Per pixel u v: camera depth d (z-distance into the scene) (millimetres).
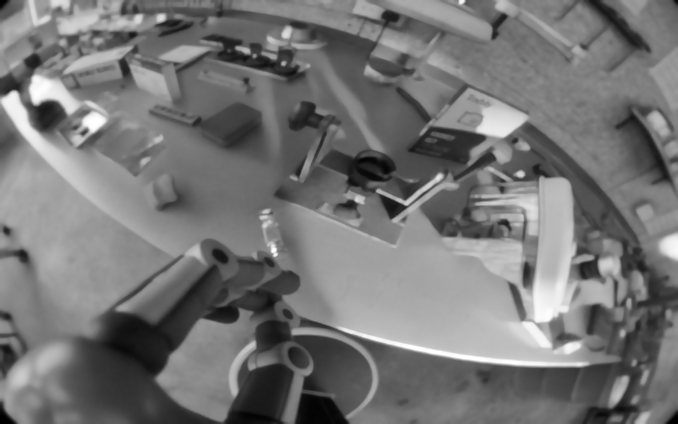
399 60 645
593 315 406
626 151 461
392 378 990
